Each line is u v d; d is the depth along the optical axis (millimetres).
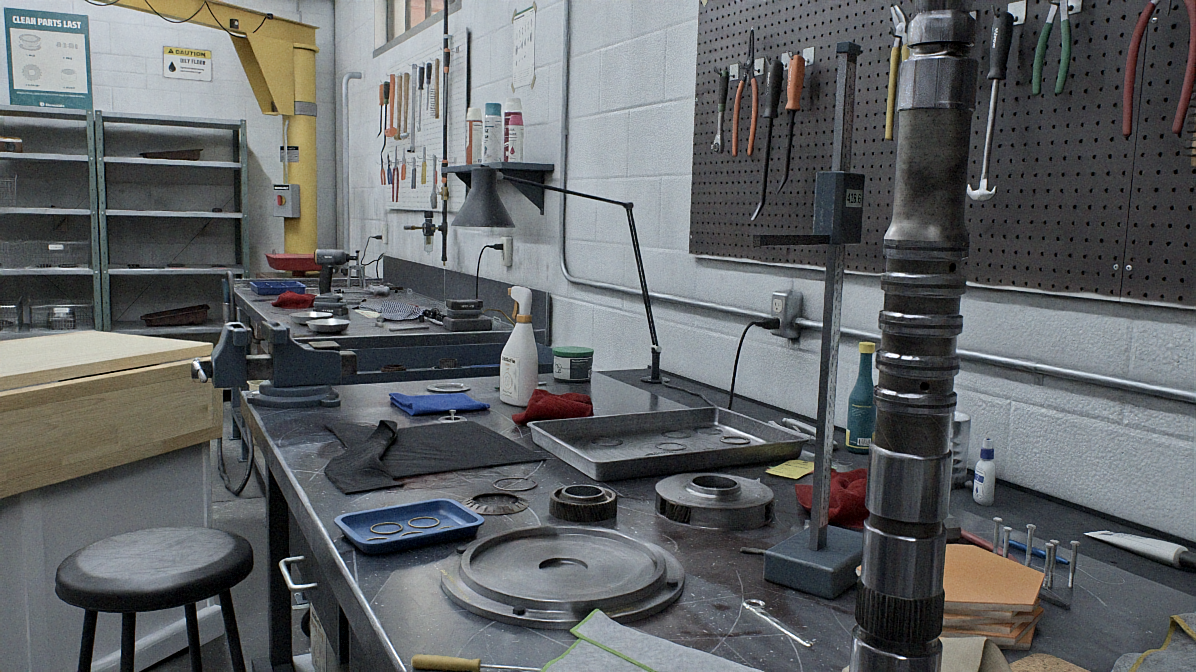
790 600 1097
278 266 5378
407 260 4983
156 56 6132
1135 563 1257
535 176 3357
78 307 5666
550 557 1177
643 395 2298
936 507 493
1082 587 1161
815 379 2057
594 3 2959
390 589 1095
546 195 3354
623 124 2813
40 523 2278
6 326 5734
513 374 2118
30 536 2256
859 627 523
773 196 2137
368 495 1446
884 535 500
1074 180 1455
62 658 2374
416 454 1678
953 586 1014
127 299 6241
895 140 1791
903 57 1715
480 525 1270
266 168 6528
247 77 5968
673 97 2550
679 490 1402
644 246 2727
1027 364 1540
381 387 2304
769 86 2058
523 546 1213
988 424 1642
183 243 6352
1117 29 1383
